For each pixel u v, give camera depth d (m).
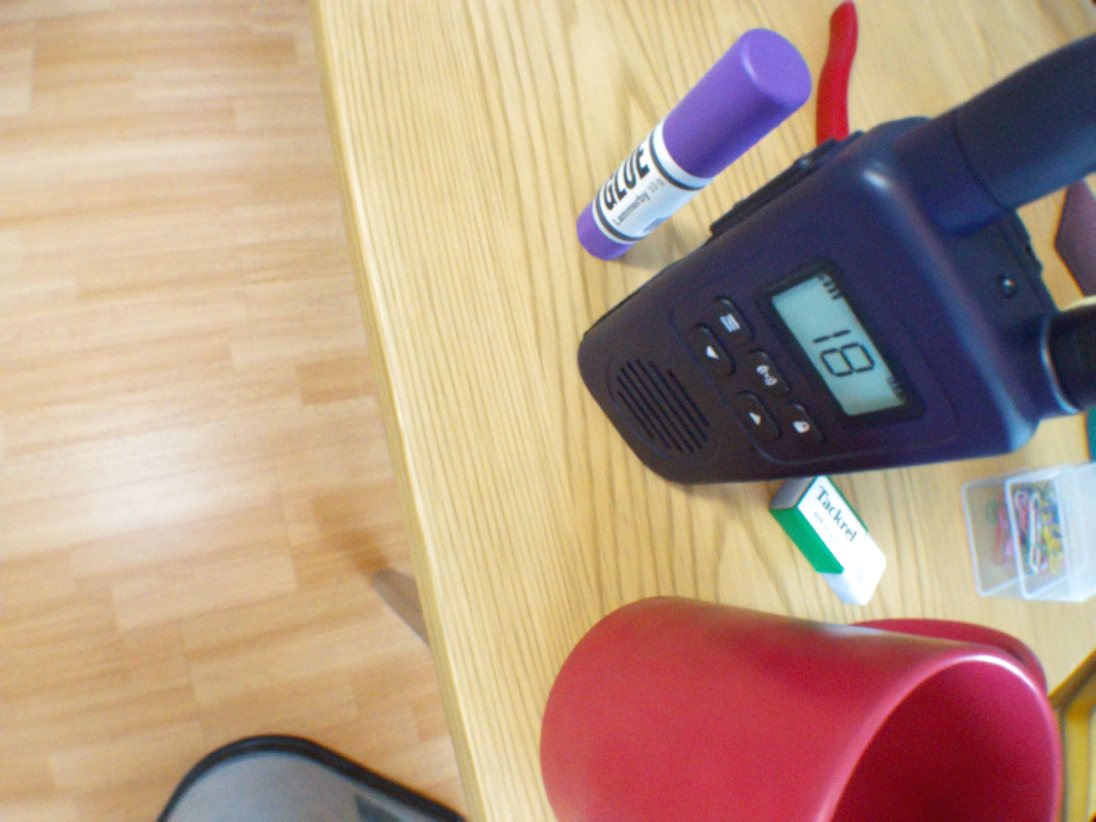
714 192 0.221
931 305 0.085
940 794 0.125
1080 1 0.493
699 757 0.104
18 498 0.702
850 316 0.101
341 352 0.889
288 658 0.789
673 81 0.224
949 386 0.091
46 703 0.670
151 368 0.791
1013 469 0.262
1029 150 0.067
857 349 0.104
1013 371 0.084
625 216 0.171
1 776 0.627
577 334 0.189
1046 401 0.083
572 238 0.195
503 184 0.189
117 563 0.734
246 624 0.778
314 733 0.783
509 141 0.193
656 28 0.227
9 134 0.762
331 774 0.720
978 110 0.072
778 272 0.104
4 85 0.767
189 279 0.829
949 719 0.124
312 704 0.789
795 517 0.194
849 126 0.261
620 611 0.172
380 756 0.807
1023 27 0.378
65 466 0.730
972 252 0.085
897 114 0.278
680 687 0.122
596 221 0.182
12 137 0.764
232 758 0.691
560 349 0.186
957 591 0.233
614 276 0.198
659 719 0.119
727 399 0.135
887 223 0.083
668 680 0.126
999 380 0.084
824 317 0.105
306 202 0.910
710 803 0.096
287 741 0.747
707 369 0.134
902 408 0.101
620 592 0.178
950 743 0.125
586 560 0.176
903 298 0.088
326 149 0.936
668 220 0.210
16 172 0.760
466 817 0.831
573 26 0.212
